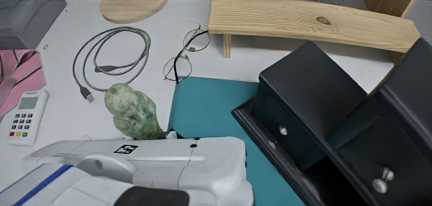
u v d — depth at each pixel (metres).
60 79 0.394
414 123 0.102
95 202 0.081
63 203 0.073
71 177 0.092
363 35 0.321
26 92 0.360
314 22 0.335
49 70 0.408
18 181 0.081
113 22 0.455
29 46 0.423
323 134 0.201
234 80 0.374
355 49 0.402
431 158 0.097
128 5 0.459
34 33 0.430
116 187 0.094
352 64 0.384
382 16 0.347
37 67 0.414
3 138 0.334
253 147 0.317
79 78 0.392
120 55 0.413
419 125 0.100
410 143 0.112
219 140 0.185
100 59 0.412
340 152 0.186
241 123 0.324
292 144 0.264
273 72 0.237
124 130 0.181
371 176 0.160
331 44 0.409
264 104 0.275
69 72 0.401
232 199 0.128
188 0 0.485
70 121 0.348
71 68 0.406
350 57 0.392
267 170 0.299
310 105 0.216
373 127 0.138
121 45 0.426
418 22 0.561
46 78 0.398
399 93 0.110
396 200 0.142
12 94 0.379
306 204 0.266
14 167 0.307
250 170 0.301
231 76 0.379
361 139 0.154
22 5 0.399
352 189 0.259
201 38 0.424
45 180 0.083
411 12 0.539
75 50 0.430
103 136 0.334
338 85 0.227
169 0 0.489
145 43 0.417
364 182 0.172
